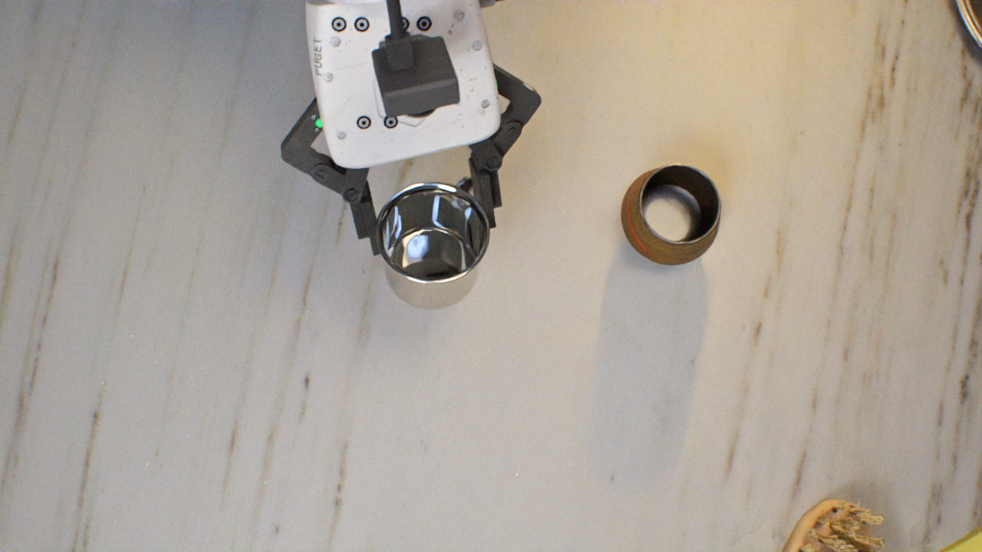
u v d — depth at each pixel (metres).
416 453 0.642
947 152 0.690
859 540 0.595
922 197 0.682
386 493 0.637
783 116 0.695
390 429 0.646
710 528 0.630
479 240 0.562
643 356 0.657
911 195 0.682
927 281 0.668
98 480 0.637
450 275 0.584
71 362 0.655
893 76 0.703
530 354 0.657
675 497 0.635
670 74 0.702
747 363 0.655
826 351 0.657
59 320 0.662
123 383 0.652
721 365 0.655
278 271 0.670
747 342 0.658
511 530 0.631
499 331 0.661
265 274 0.670
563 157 0.688
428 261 0.588
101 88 0.702
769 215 0.678
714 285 0.667
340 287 0.668
